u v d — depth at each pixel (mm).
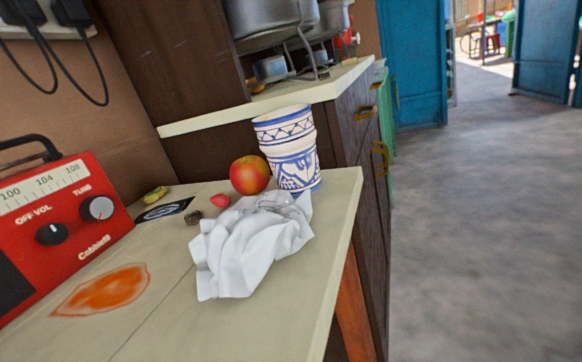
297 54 1235
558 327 768
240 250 220
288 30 586
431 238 1235
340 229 257
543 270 940
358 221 512
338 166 466
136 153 550
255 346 168
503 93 3000
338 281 221
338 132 437
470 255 1086
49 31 402
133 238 371
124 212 392
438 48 2319
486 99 2970
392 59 2477
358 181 352
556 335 752
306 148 318
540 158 1593
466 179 1606
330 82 397
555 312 806
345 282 404
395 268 1132
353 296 411
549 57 2324
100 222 358
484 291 929
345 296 418
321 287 197
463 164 1782
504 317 833
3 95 373
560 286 873
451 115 2796
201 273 240
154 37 481
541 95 2450
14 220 277
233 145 529
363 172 626
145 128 575
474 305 894
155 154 592
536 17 2418
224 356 168
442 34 2238
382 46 2382
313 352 158
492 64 4799
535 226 1130
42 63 418
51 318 254
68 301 271
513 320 818
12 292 269
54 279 303
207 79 481
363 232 552
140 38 493
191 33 450
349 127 512
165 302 230
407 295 998
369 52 2339
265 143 317
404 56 2440
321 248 238
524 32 2625
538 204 1245
